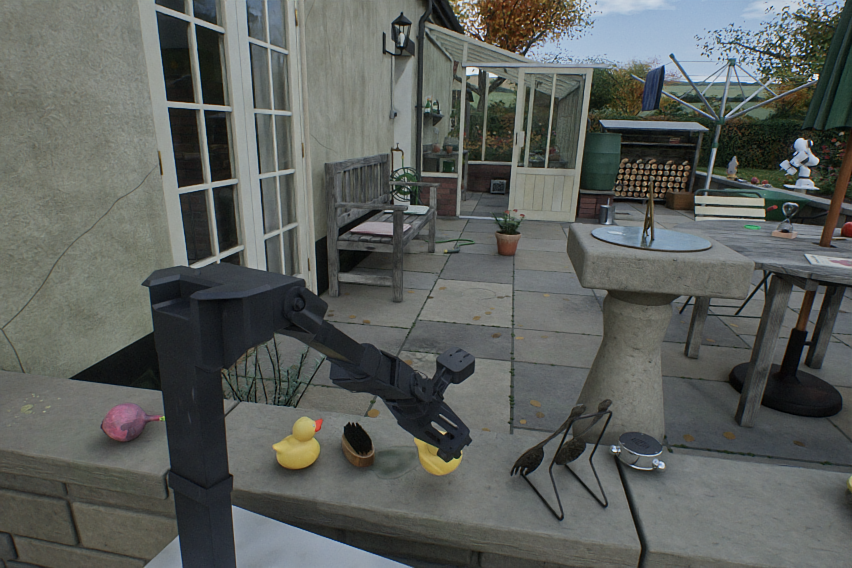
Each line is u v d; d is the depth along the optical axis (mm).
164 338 331
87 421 976
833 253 1904
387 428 985
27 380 1122
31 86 1262
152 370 1800
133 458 873
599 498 811
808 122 1950
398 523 778
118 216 1587
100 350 1556
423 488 823
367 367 517
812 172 9104
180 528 377
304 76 2935
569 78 5956
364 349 510
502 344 2711
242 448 910
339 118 3523
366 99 4117
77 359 1471
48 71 1305
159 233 1784
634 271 1052
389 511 775
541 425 1970
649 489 834
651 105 4220
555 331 2909
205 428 338
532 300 3430
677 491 830
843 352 2722
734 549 715
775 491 835
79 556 985
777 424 2016
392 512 774
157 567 620
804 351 2723
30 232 1292
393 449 921
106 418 893
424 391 656
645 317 1170
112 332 1599
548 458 908
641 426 1236
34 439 915
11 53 1203
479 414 2035
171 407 346
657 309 1171
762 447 1863
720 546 719
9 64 1201
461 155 6438
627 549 720
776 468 894
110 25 1493
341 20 3405
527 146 6265
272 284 349
